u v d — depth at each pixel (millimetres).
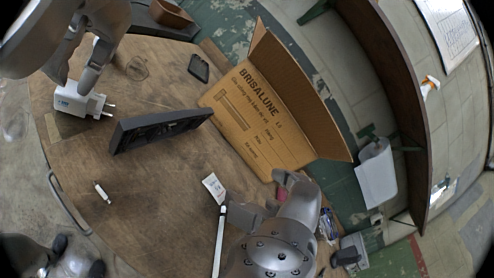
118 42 119
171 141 270
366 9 269
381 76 466
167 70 357
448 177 387
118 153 173
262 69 311
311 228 117
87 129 145
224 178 336
